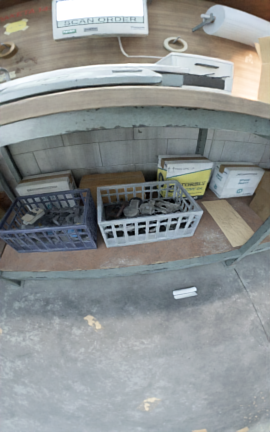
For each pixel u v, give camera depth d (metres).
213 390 0.272
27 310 0.629
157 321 0.613
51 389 0.279
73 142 0.889
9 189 1.015
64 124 0.197
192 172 0.877
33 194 0.852
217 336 0.516
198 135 0.913
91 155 0.977
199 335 0.534
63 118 0.189
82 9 0.166
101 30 0.272
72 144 0.898
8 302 0.650
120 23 0.250
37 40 0.329
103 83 0.152
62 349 0.478
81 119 0.195
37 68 0.466
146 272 0.678
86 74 0.156
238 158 1.104
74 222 0.781
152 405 0.235
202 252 0.729
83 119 0.196
